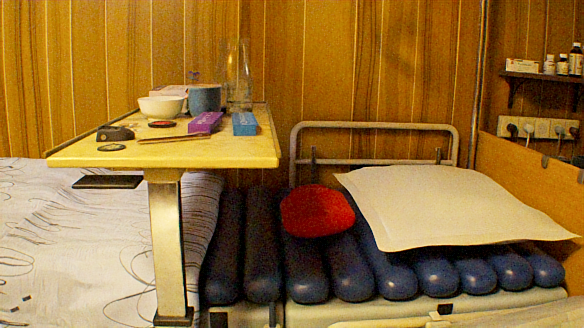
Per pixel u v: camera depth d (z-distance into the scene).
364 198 1.348
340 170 1.821
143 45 1.628
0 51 1.574
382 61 1.720
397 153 1.823
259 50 1.672
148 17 1.603
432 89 1.765
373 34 1.690
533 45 1.749
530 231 1.080
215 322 0.972
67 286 0.897
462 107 1.795
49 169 1.434
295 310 0.996
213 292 0.969
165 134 0.875
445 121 1.804
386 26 1.686
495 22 1.712
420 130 1.805
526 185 1.374
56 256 0.920
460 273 1.063
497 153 1.564
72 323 0.903
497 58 1.752
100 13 1.581
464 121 1.811
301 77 1.711
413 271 1.091
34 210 1.171
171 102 1.045
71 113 1.668
